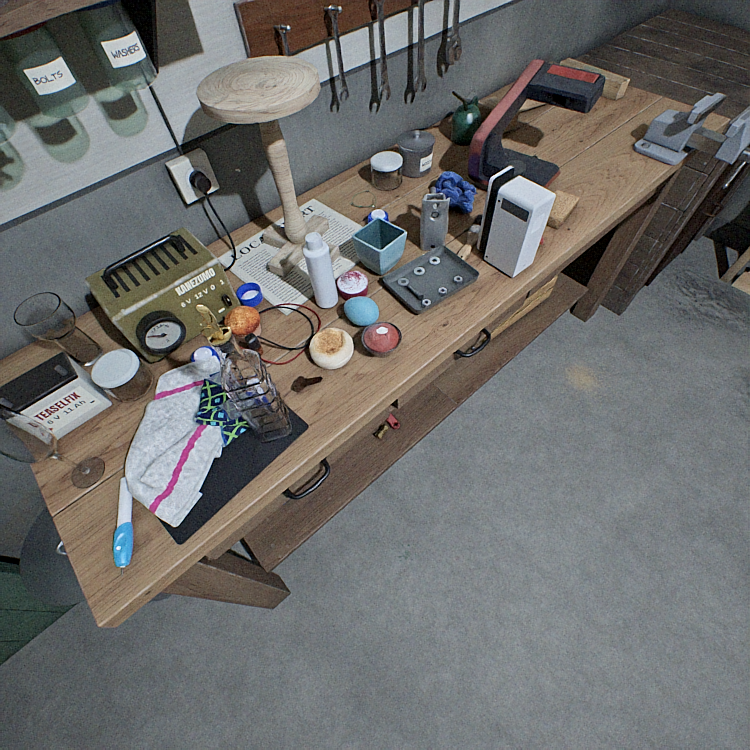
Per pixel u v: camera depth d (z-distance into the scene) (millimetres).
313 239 727
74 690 1258
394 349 753
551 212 949
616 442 1588
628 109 1239
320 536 1467
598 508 1459
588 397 1701
